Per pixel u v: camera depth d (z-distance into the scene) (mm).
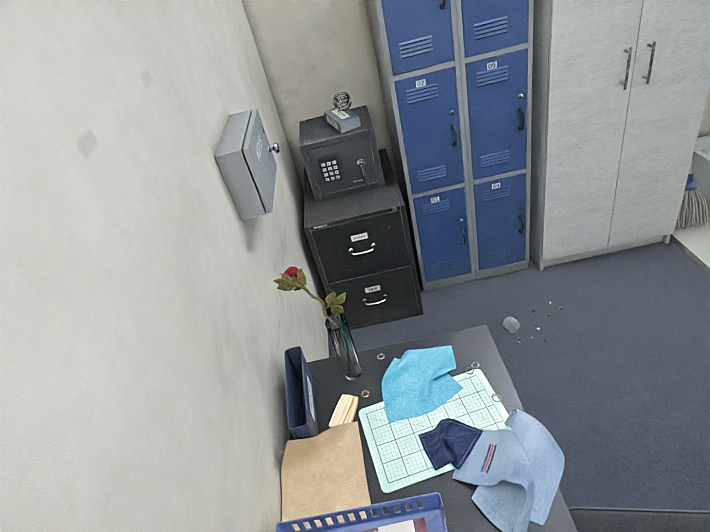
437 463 1113
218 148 1235
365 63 2330
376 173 2244
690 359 1997
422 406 1252
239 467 919
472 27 1847
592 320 2265
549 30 1848
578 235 2447
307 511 1099
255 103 1901
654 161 2218
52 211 547
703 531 1139
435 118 2058
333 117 2171
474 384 1272
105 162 684
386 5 1776
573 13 1799
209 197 1098
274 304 1477
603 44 1878
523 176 2267
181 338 798
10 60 534
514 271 2641
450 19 1823
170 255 827
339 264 2283
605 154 2175
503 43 1892
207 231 1035
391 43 1858
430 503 967
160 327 736
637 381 1971
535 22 1953
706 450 1707
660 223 2443
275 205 1840
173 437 701
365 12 2193
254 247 1393
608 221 2408
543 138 2141
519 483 980
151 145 850
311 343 1940
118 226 681
